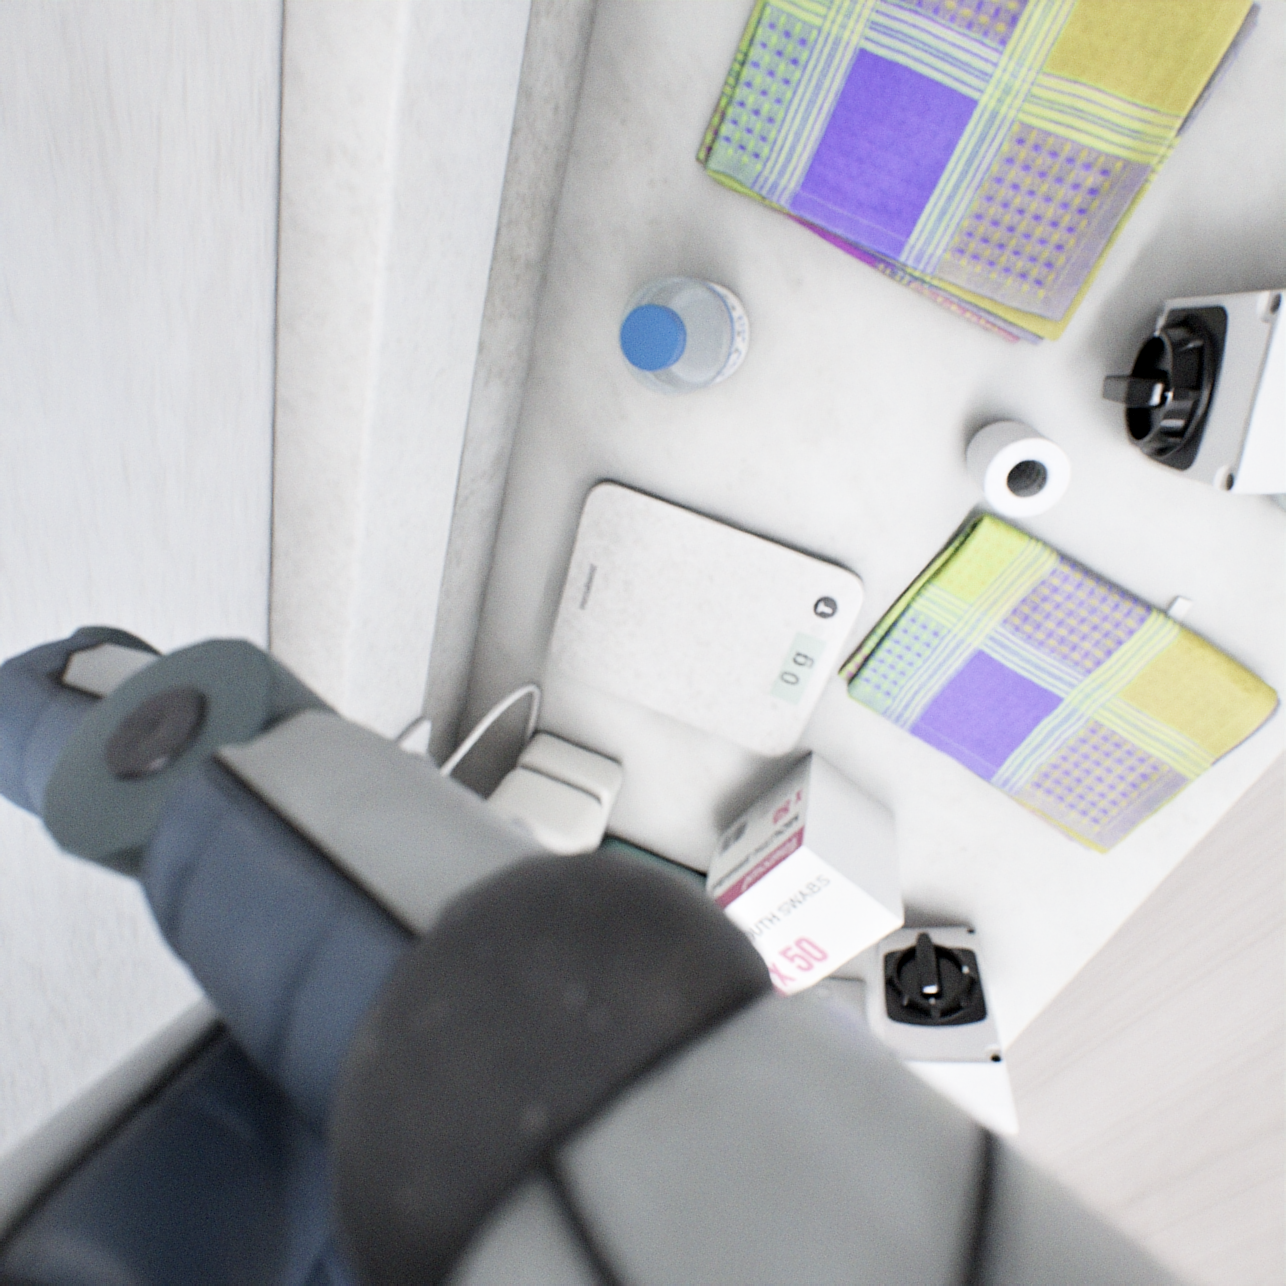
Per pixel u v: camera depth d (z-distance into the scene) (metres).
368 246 0.266
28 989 0.301
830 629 0.507
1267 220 0.370
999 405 0.437
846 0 0.369
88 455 0.237
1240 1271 1.959
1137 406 0.347
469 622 0.579
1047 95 0.362
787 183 0.402
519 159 0.386
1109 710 0.483
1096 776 0.501
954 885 0.594
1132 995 1.667
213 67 0.228
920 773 0.558
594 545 0.527
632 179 0.436
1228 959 1.564
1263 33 0.343
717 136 0.402
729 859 0.570
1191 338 0.327
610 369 0.488
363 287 0.273
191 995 0.426
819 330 0.445
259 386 0.297
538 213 0.430
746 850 0.551
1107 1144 1.886
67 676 0.054
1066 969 0.601
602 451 0.513
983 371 0.432
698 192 0.430
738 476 0.496
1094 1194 1.978
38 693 0.053
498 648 0.610
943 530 0.476
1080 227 0.376
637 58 0.410
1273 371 0.293
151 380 0.249
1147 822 0.527
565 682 0.607
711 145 0.411
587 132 0.432
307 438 0.308
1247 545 0.435
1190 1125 1.787
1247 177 0.365
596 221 0.451
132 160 0.215
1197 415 0.331
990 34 0.359
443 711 0.600
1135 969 1.635
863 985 0.658
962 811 0.562
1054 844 0.554
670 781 0.623
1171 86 0.344
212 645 0.050
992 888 0.585
